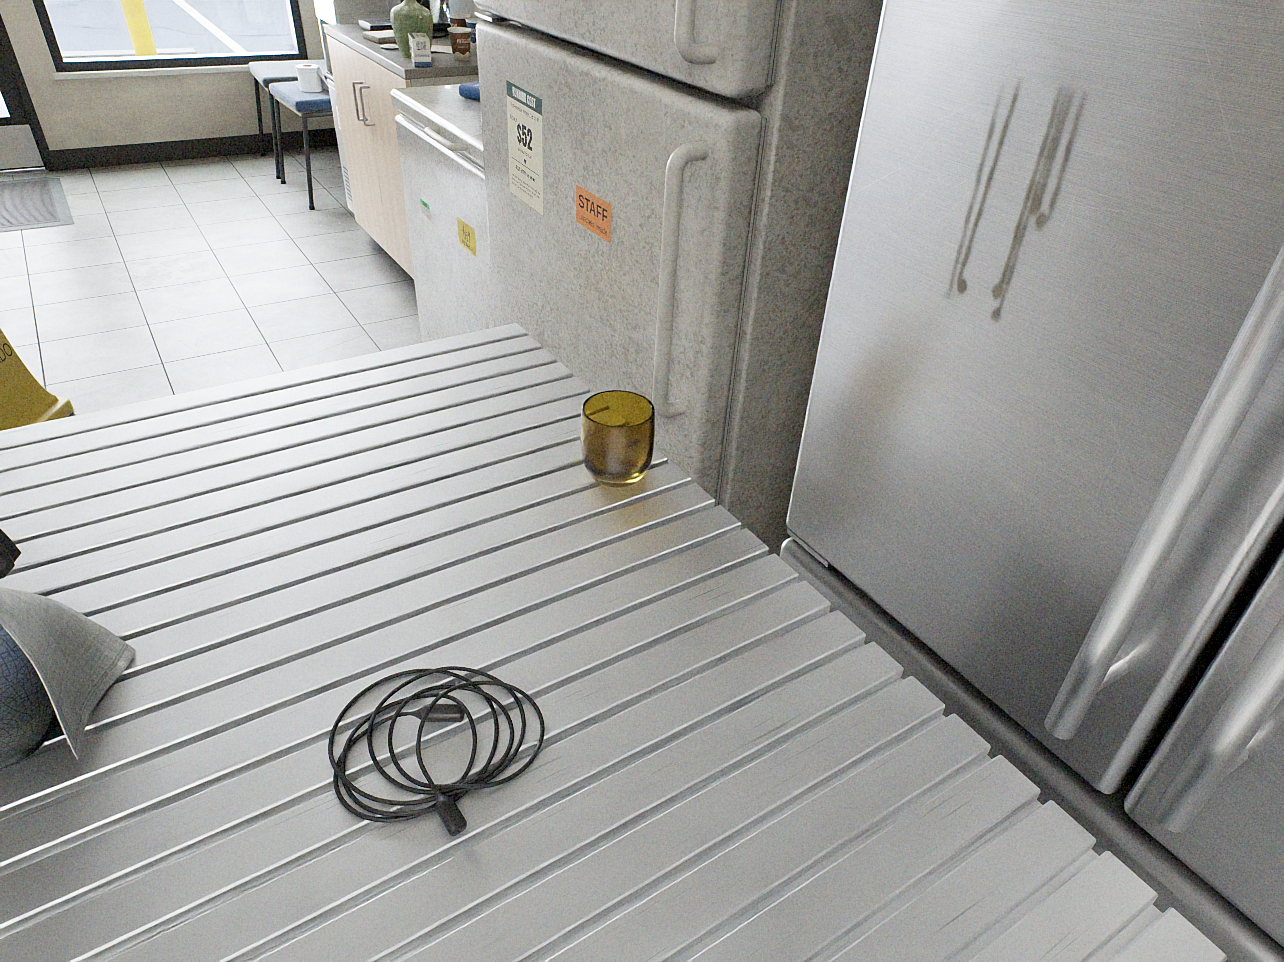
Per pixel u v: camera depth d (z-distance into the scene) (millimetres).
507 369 1122
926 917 552
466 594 781
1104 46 586
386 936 527
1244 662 622
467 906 544
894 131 751
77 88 4295
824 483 967
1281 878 646
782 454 1394
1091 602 715
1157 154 576
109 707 656
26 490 867
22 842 566
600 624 764
